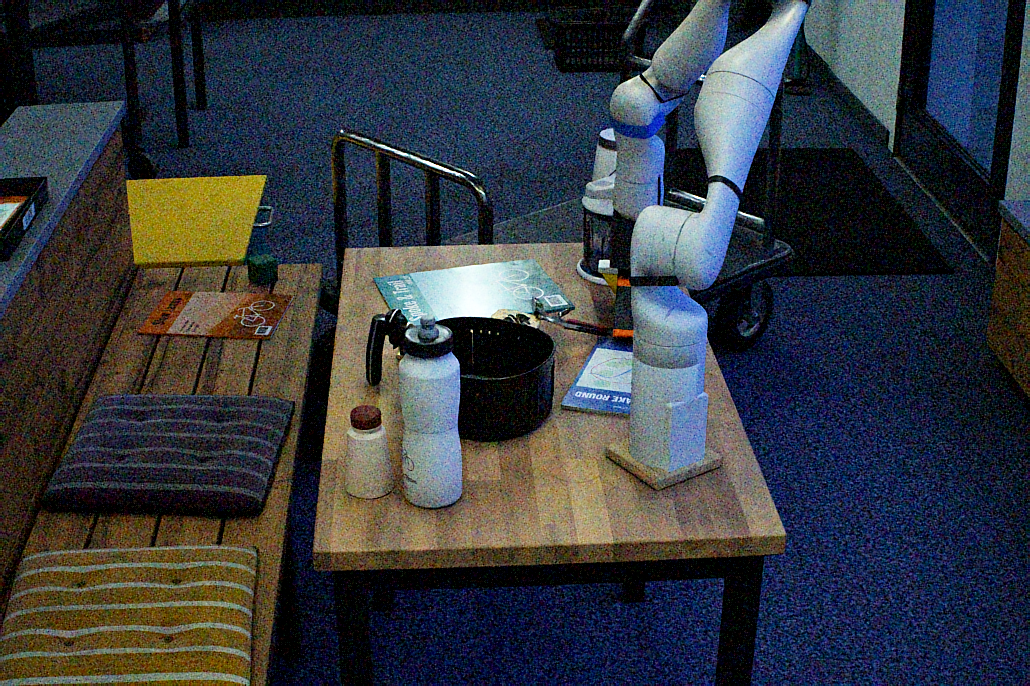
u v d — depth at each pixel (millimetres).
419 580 1809
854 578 2979
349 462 1845
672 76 2038
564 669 2719
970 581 2960
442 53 6729
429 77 6355
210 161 5348
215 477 2363
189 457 2424
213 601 2055
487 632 2822
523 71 6445
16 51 4425
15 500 2245
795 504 3240
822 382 3771
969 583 2954
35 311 2405
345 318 2337
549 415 2052
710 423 2032
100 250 2915
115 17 5383
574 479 1898
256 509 2330
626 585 2890
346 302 2393
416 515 1819
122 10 4838
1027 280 3516
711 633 2818
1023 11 4129
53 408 2509
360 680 1859
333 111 5902
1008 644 2763
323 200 4965
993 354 3923
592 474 1909
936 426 3559
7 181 2541
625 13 6581
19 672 1899
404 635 2811
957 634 2798
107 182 2987
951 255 4562
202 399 2606
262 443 2478
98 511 2375
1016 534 3117
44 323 2463
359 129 5681
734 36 7079
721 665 1901
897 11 5319
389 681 2683
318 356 3546
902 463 3399
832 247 4592
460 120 5783
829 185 5117
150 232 3498
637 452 1902
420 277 2473
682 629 2830
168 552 2166
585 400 2079
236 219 3572
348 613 1812
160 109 5965
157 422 2524
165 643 1977
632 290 1808
